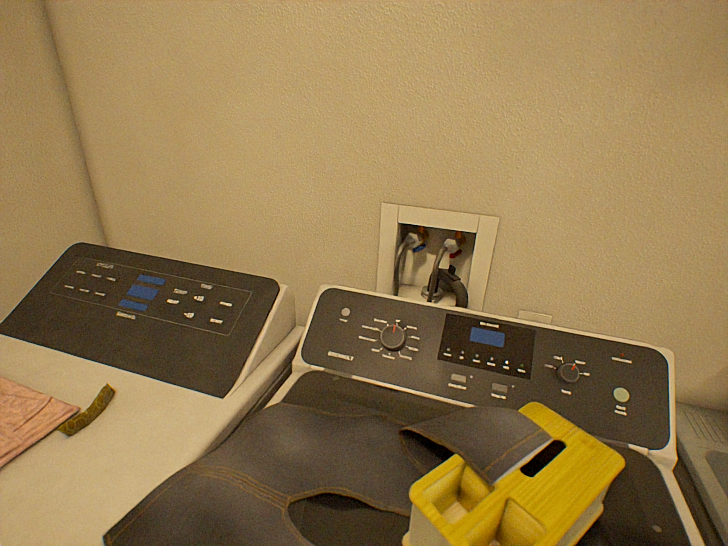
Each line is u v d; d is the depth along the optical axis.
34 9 0.947
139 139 1.039
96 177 1.139
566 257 0.823
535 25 0.684
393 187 0.878
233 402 0.707
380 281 0.977
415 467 0.563
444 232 0.971
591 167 0.744
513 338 0.743
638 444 0.638
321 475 0.543
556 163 0.759
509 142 0.770
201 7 0.851
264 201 0.996
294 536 0.473
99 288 0.913
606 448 0.503
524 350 0.731
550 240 0.819
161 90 0.961
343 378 0.748
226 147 0.968
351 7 0.761
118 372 0.767
